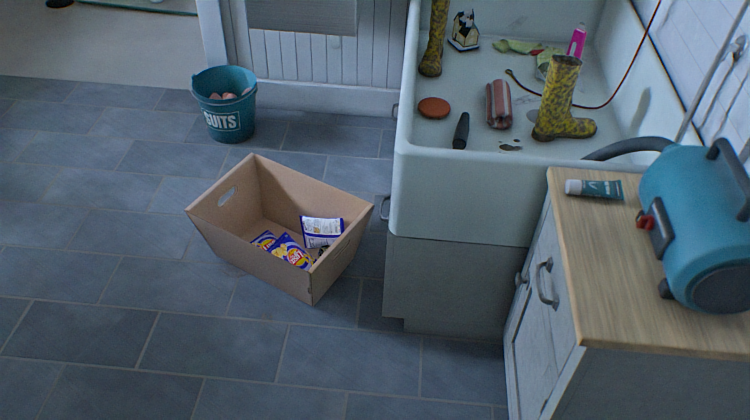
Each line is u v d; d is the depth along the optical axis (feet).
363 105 8.466
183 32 10.195
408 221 4.852
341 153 7.965
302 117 8.525
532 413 4.244
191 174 7.558
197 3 7.609
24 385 5.397
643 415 3.658
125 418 5.204
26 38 9.872
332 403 5.371
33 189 7.267
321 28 6.352
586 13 7.075
